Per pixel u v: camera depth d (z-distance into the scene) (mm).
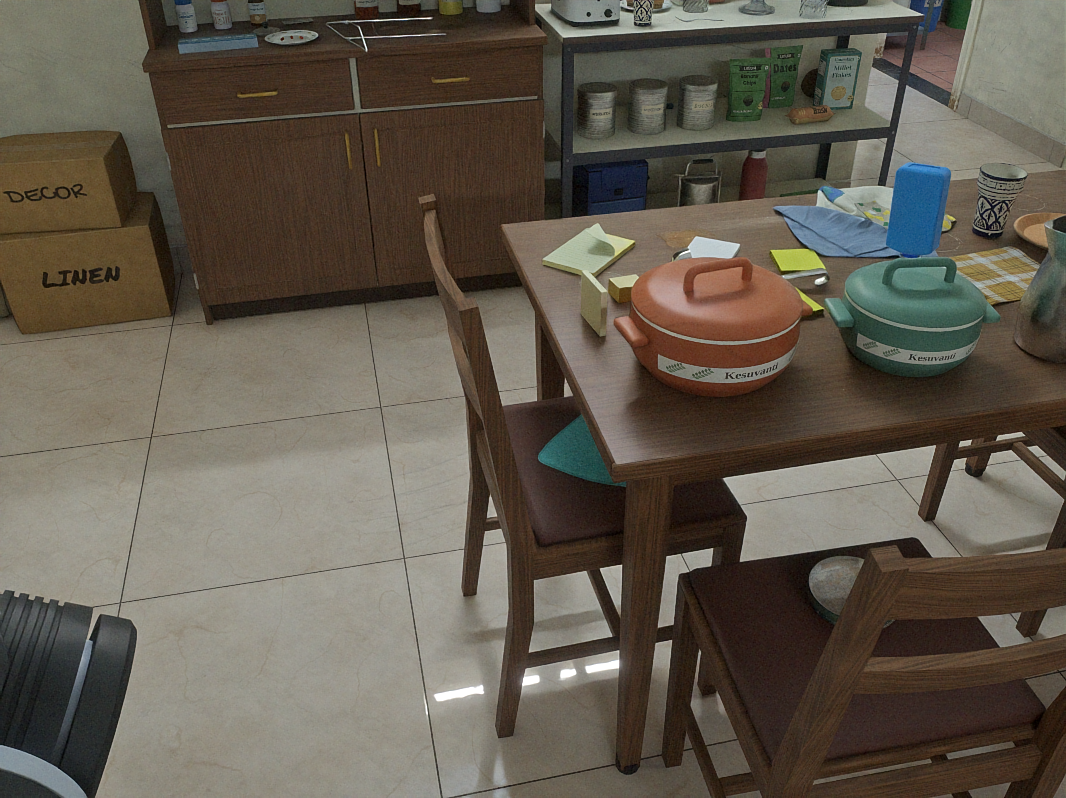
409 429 2531
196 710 1791
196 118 2629
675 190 3557
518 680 1653
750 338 1227
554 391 1912
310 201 2832
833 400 1299
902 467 2376
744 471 1320
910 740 1186
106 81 2922
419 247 2991
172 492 2323
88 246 2861
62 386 2720
